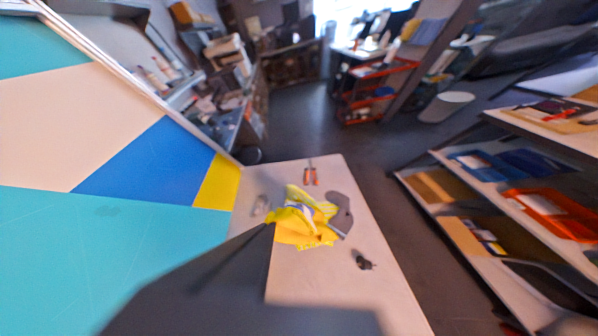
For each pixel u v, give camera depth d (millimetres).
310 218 275
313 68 3126
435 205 889
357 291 299
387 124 1711
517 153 613
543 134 411
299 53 2801
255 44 2676
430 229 912
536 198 529
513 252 652
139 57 823
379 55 1301
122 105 235
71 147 174
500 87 1697
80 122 185
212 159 453
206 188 401
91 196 183
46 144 157
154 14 993
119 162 217
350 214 408
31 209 141
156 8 1022
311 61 3239
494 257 614
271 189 541
